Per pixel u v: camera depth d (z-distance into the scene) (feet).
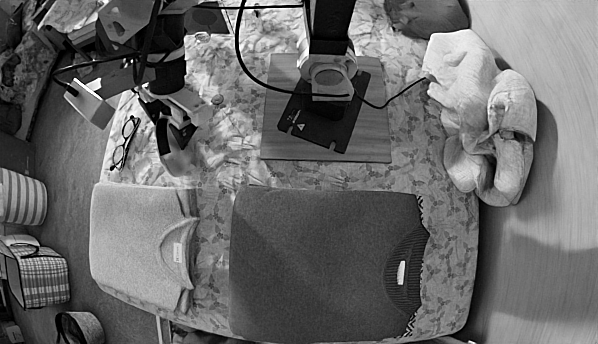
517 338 0.634
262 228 0.986
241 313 0.901
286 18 1.606
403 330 0.886
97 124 0.527
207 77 1.499
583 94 0.427
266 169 1.331
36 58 3.238
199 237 1.251
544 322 0.491
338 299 0.921
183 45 0.811
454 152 1.258
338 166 1.324
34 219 2.749
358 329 0.890
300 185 1.305
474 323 1.092
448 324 1.055
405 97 1.408
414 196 1.045
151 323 2.695
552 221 0.663
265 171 1.328
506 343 0.702
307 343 0.897
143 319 2.706
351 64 0.895
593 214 0.376
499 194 1.094
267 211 1.005
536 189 0.822
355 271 0.959
